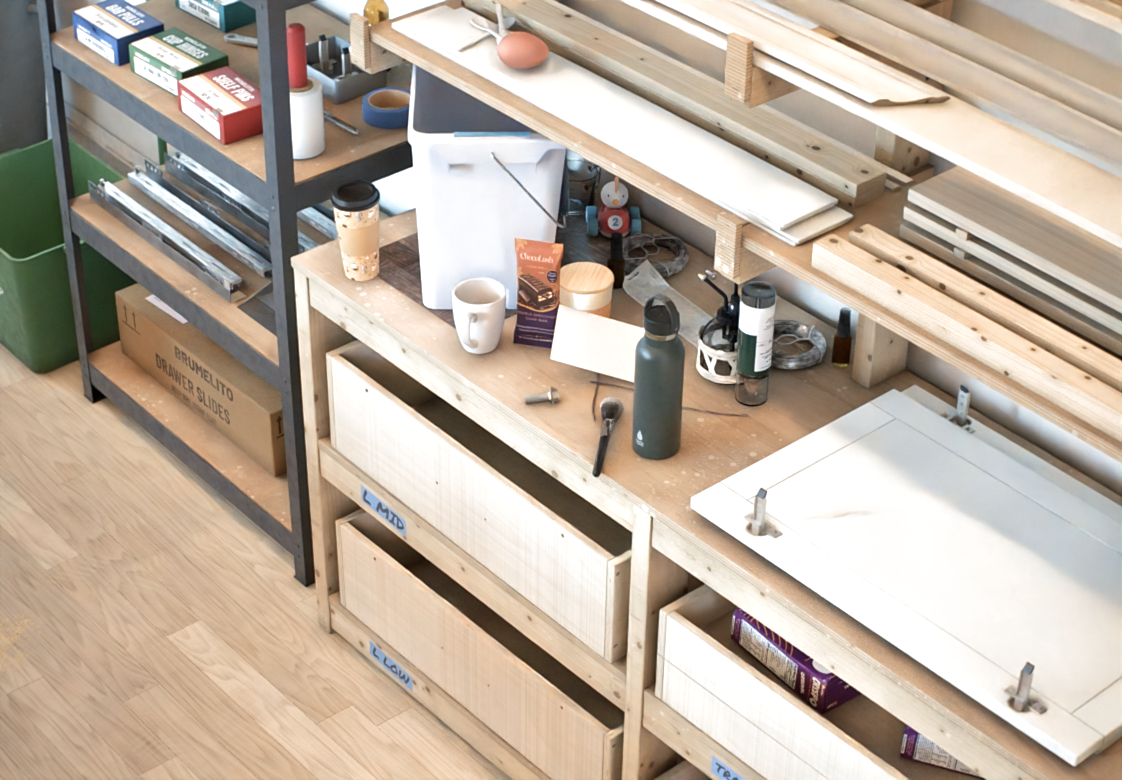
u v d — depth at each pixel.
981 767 2.817
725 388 3.416
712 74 3.592
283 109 3.710
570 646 3.511
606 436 3.277
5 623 4.194
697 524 3.134
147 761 3.889
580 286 3.448
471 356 3.482
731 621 3.357
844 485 3.150
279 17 3.610
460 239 3.505
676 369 3.173
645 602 3.284
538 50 3.357
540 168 3.425
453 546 3.679
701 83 3.326
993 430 3.330
